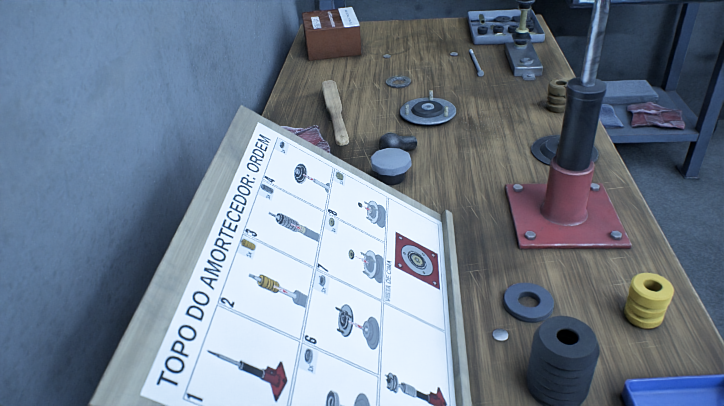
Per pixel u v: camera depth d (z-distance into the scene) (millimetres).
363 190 789
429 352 633
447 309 704
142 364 446
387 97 1213
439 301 707
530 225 832
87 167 620
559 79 1104
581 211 821
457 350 645
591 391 615
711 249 1668
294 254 625
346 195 758
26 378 519
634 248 790
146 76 761
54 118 564
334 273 639
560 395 584
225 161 673
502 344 673
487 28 1451
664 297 643
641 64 2143
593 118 738
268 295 564
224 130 1076
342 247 678
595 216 838
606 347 660
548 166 965
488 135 1060
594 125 747
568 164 782
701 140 1868
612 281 743
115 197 678
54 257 562
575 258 782
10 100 502
